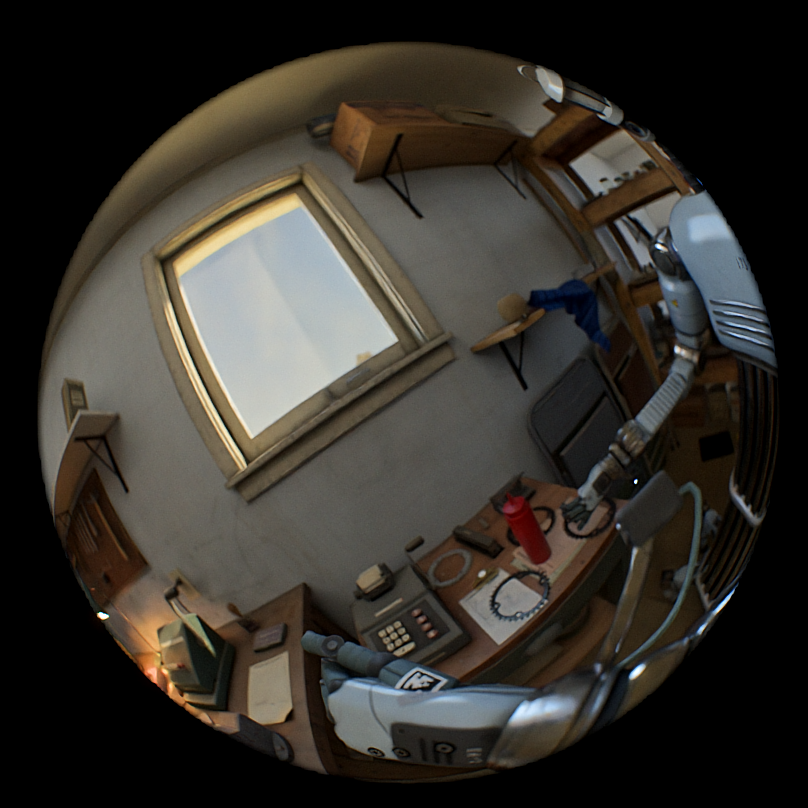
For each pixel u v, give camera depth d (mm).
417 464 780
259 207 682
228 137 444
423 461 785
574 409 867
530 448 904
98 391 451
